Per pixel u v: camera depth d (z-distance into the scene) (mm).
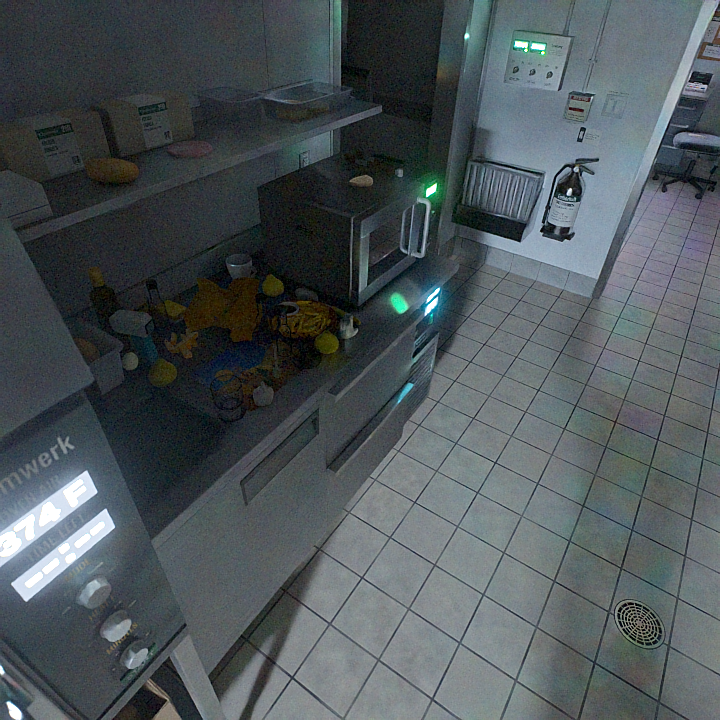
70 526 613
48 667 675
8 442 515
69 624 677
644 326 3314
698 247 4246
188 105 1401
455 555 2019
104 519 656
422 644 1758
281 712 1588
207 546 1239
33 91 1192
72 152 1195
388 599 1874
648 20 2623
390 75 3538
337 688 1645
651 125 2849
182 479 1159
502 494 2253
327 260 1668
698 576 1991
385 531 2089
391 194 1669
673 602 1907
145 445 1227
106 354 1303
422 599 1879
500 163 3374
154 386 1357
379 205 1599
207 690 1161
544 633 1803
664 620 1854
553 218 3244
